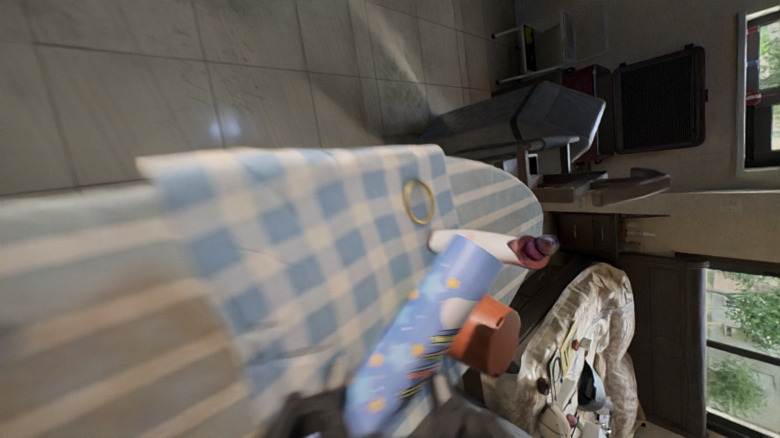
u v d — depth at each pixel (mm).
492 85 2188
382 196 332
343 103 1324
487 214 484
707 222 2296
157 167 208
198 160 226
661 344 2556
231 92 1021
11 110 704
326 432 135
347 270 302
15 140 709
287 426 135
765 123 1596
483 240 314
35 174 729
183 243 209
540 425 1522
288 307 260
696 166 1772
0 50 693
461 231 349
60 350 171
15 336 160
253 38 1068
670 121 1800
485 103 1447
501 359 280
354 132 1365
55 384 170
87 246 178
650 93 1838
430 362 178
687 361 2439
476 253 183
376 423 172
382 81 1476
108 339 184
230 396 231
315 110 1233
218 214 223
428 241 378
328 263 287
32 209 165
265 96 1097
